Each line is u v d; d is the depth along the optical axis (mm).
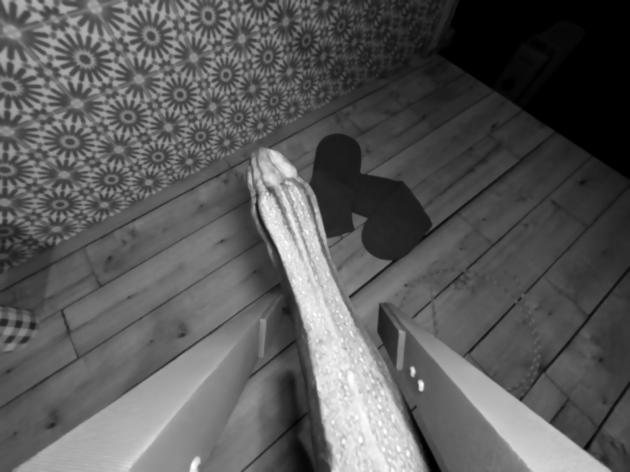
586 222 400
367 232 382
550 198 417
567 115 1818
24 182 289
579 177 436
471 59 1461
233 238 377
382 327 104
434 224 393
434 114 491
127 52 262
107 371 304
